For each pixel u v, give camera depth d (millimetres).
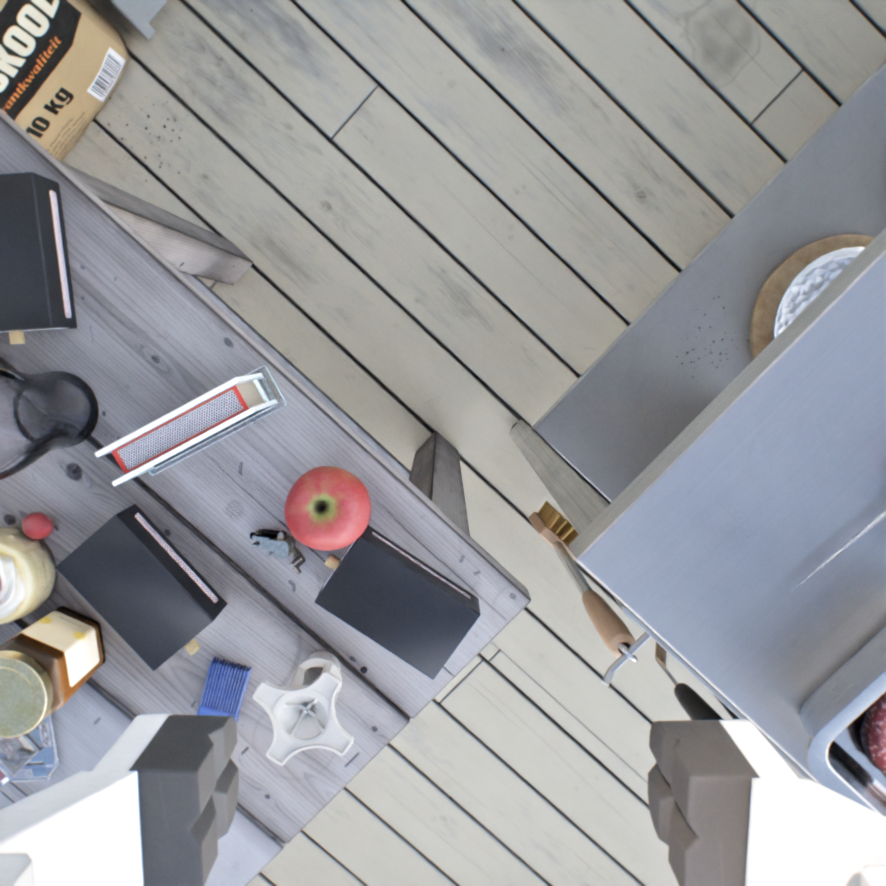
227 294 1428
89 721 637
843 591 576
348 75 1370
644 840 1560
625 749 1533
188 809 95
